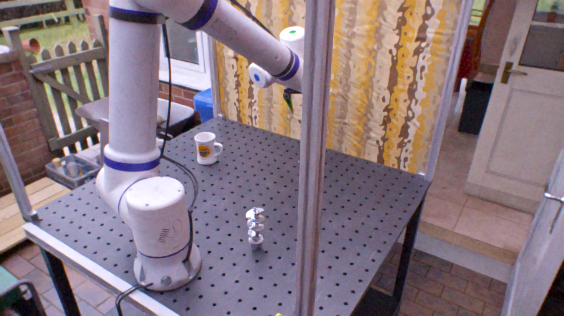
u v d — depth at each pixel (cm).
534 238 198.5
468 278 245.8
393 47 155.5
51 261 156.4
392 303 199.9
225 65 205.4
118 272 124.0
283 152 189.4
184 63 329.4
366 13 155.6
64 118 343.1
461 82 512.5
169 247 113.1
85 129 359.0
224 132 207.0
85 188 162.8
